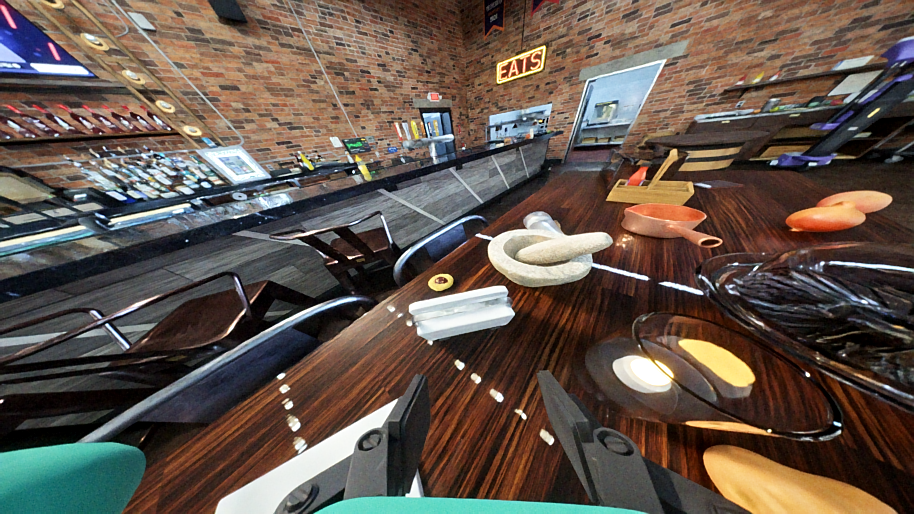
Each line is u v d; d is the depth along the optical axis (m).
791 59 2.488
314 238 0.651
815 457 0.174
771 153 2.851
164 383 0.598
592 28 3.254
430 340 0.324
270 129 2.769
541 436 0.208
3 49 1.398
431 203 1.961
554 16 3.410
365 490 0.051
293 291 0.898
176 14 1.945
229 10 2.022
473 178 2.340
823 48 2.337
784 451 0.179
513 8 3.639
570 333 0.304
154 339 0.595
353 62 3.150
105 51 1.670
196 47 2.097
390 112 3.928
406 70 3.817
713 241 0.354
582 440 0.064
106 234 0.817
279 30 2.462
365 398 0.262
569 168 4.351
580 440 0.065
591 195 0.812
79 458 0.066
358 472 0.057
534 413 0.225
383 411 0.237
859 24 2.152
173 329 0.623
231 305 0.693
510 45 4.024
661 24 2.858
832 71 2.305
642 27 2.968
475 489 0.183
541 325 0.322
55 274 0.553
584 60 3.554
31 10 1.524
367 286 1.584
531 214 0.576
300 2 2.493
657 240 0.483
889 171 2.163
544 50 3.730
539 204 0.800
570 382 0.247
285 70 2.641
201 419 0.294
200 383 0.283
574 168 4.288
